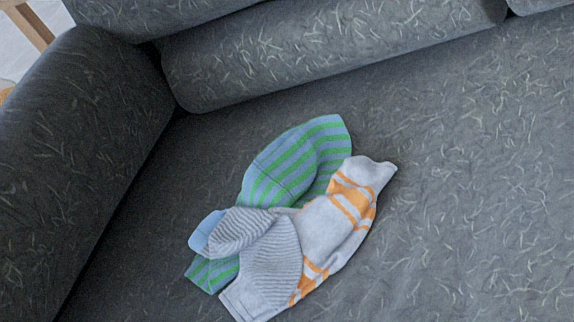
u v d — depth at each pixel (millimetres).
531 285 968
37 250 1207
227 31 1441
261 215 1181
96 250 1407
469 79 1302
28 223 1206
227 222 1221
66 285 1243
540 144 1135
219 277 1170
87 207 1296
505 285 984
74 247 1265
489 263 1021
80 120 1319
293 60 1391
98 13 1411
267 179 1218
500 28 1367
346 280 1098
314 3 1388
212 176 1395
